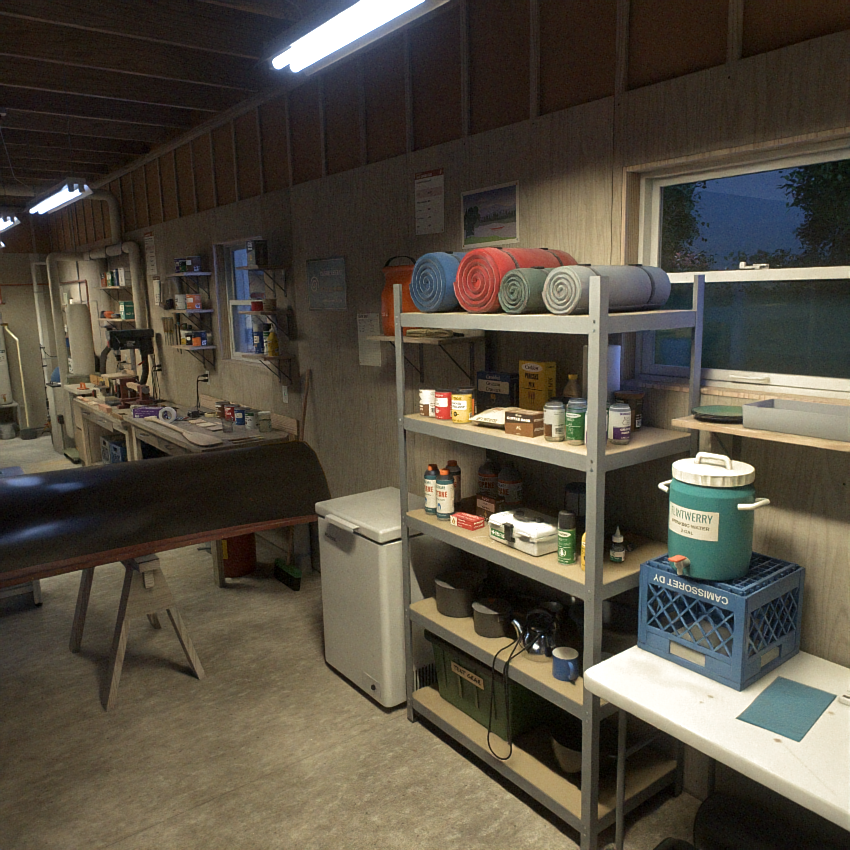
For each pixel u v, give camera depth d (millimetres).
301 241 4369
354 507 3313
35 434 9646
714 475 1936
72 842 2460
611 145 2512
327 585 3421
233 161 4992
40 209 4911
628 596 2713
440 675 3022
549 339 2862
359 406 4082
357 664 3285
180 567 4930
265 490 3764
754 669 1994
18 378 10140
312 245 4269
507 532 2496
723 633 2287
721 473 1954
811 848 2043
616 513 2707
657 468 2535
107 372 8547
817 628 2155
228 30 3781
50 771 2833
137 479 3367
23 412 10234
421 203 3393
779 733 1768
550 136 2724
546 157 2753
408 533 2982
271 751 2921
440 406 2734
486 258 2392
